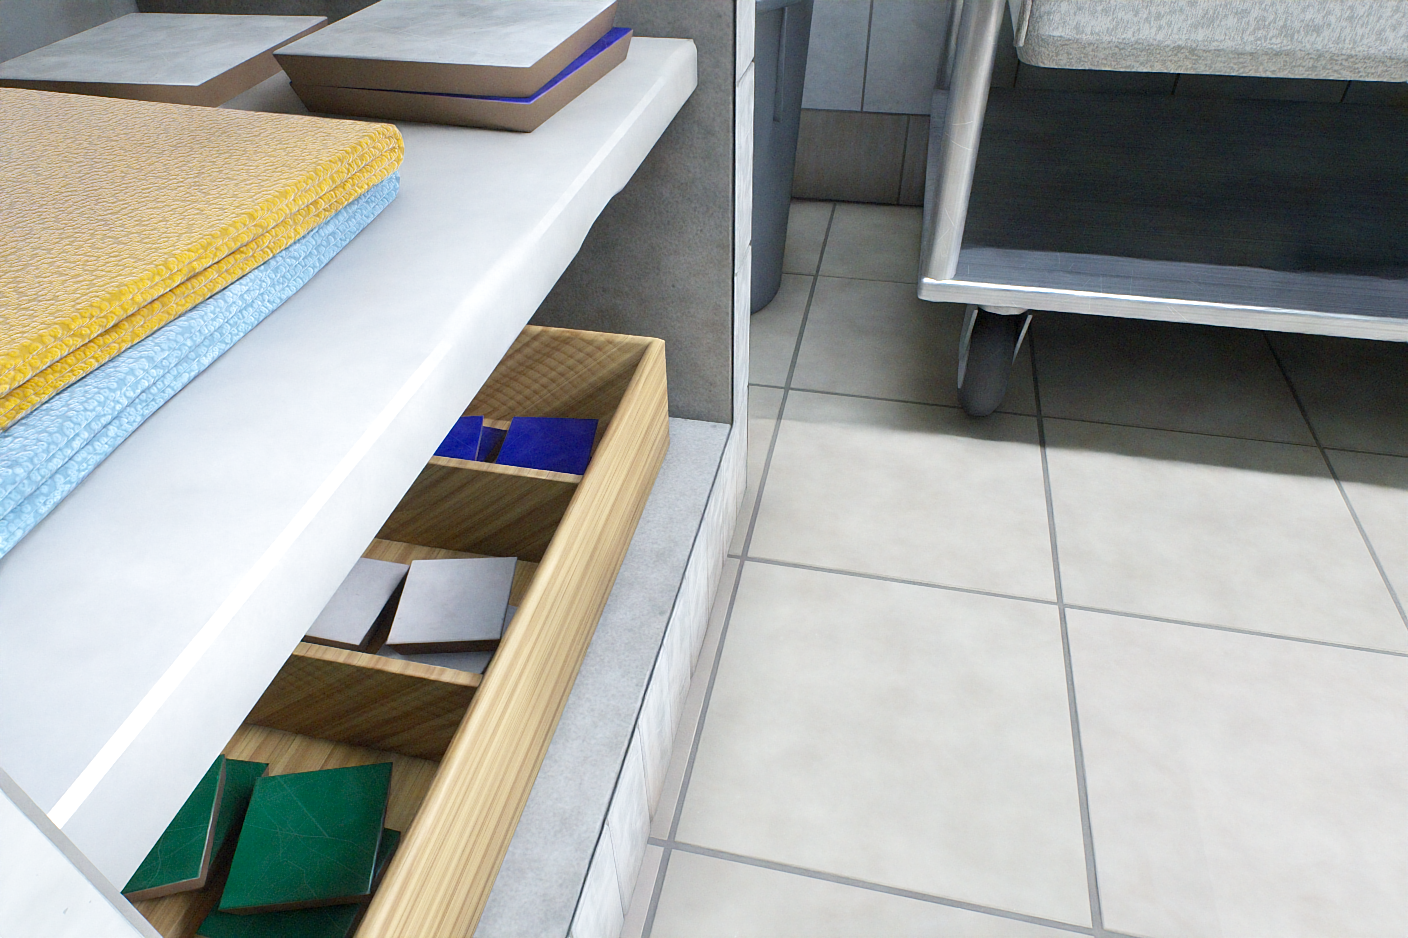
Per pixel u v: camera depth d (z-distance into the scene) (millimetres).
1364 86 835
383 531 461
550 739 378
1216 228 628
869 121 954
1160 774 460
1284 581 561
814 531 604
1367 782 454
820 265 902
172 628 145
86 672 139
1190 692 498
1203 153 734
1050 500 625
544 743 370
